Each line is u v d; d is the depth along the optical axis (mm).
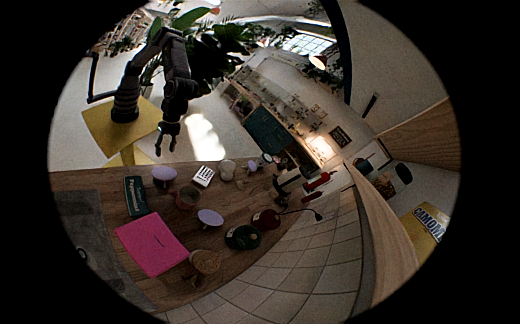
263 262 334
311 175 2846
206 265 217
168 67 155
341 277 103
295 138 2421
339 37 472
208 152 1884
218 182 558
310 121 2756
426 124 90
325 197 836
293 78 2838
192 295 129
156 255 114
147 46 143
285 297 108
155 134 1380
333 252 212
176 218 326
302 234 452
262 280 211
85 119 192
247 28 1713
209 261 221
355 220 296
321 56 1450
